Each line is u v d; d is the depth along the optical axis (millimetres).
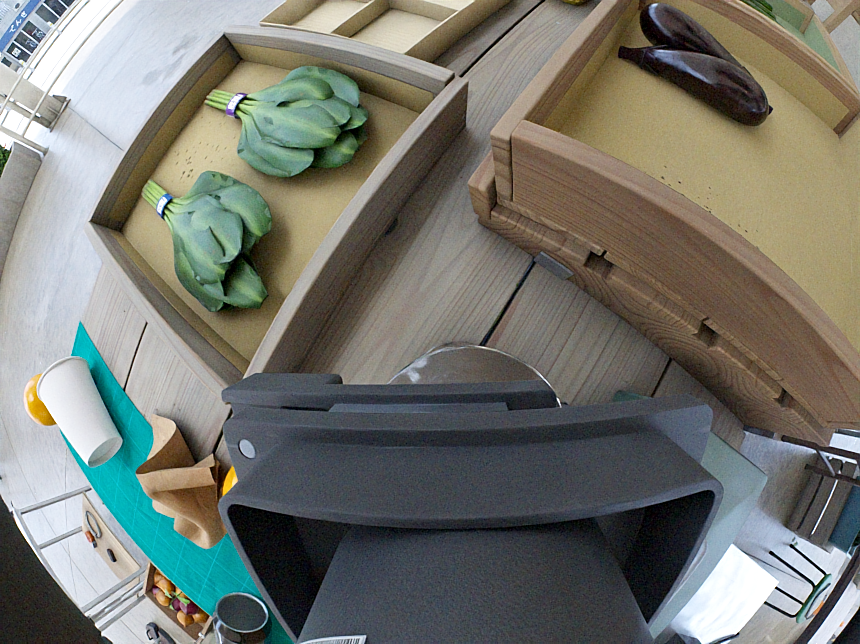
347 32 256
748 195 157
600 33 158
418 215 252
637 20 205
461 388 73
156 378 256
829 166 128
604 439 51
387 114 249
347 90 223
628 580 54
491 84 257
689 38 145
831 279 125
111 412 257
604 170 122
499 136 142
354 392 73
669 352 228
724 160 165
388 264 251
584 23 146
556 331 243
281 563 51
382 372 247
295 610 50
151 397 256
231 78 264
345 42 199
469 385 74
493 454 51
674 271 146
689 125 177
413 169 221
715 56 142
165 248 253
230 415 255
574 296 243
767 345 125
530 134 134
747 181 158
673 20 142
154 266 253
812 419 124
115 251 212
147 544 246
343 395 72
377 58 197
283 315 191
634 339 239
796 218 141
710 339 173
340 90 225
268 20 242
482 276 247
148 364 258
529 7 264
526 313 244
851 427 86
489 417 57
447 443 54
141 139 221
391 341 248
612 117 194
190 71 219
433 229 251
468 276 248
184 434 252
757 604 236
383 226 240
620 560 57
